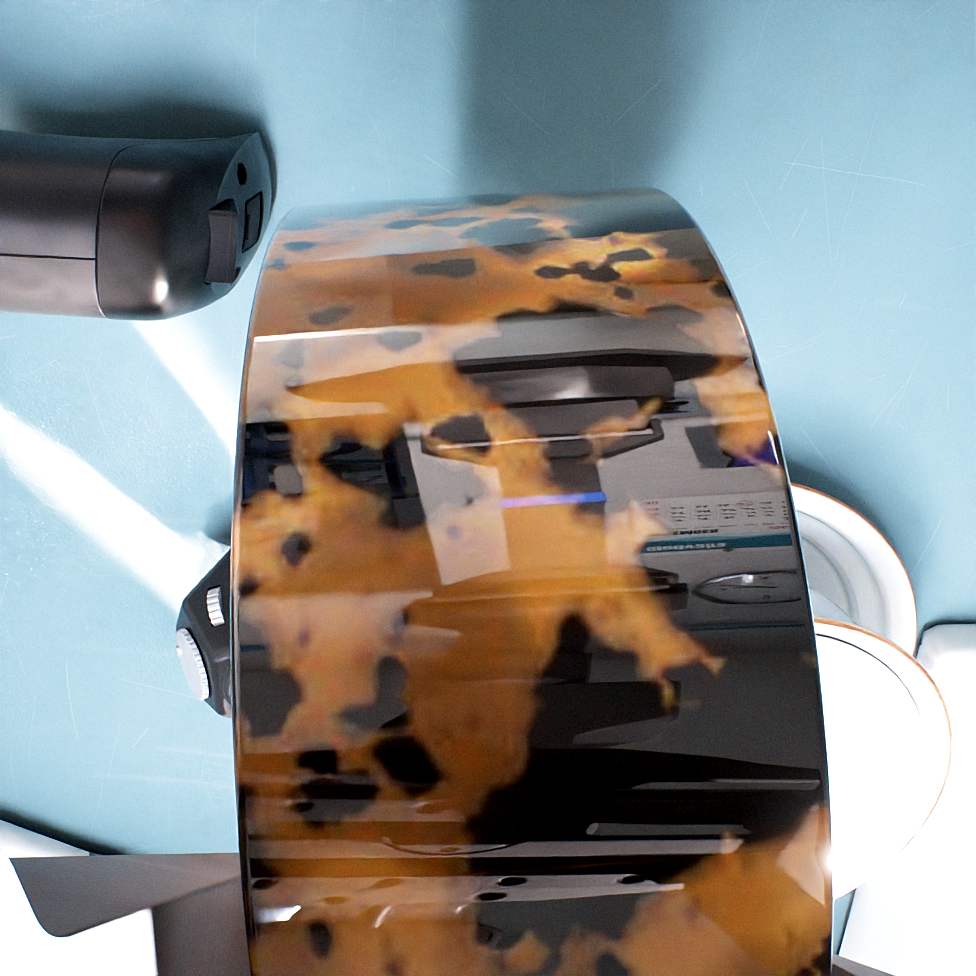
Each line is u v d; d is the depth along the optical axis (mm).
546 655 92
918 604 395
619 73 303
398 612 92
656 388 101
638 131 310
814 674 92
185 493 348
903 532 380
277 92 297
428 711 91
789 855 92
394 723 90
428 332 105
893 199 326
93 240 256
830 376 350
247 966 110
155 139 271
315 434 98
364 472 96
